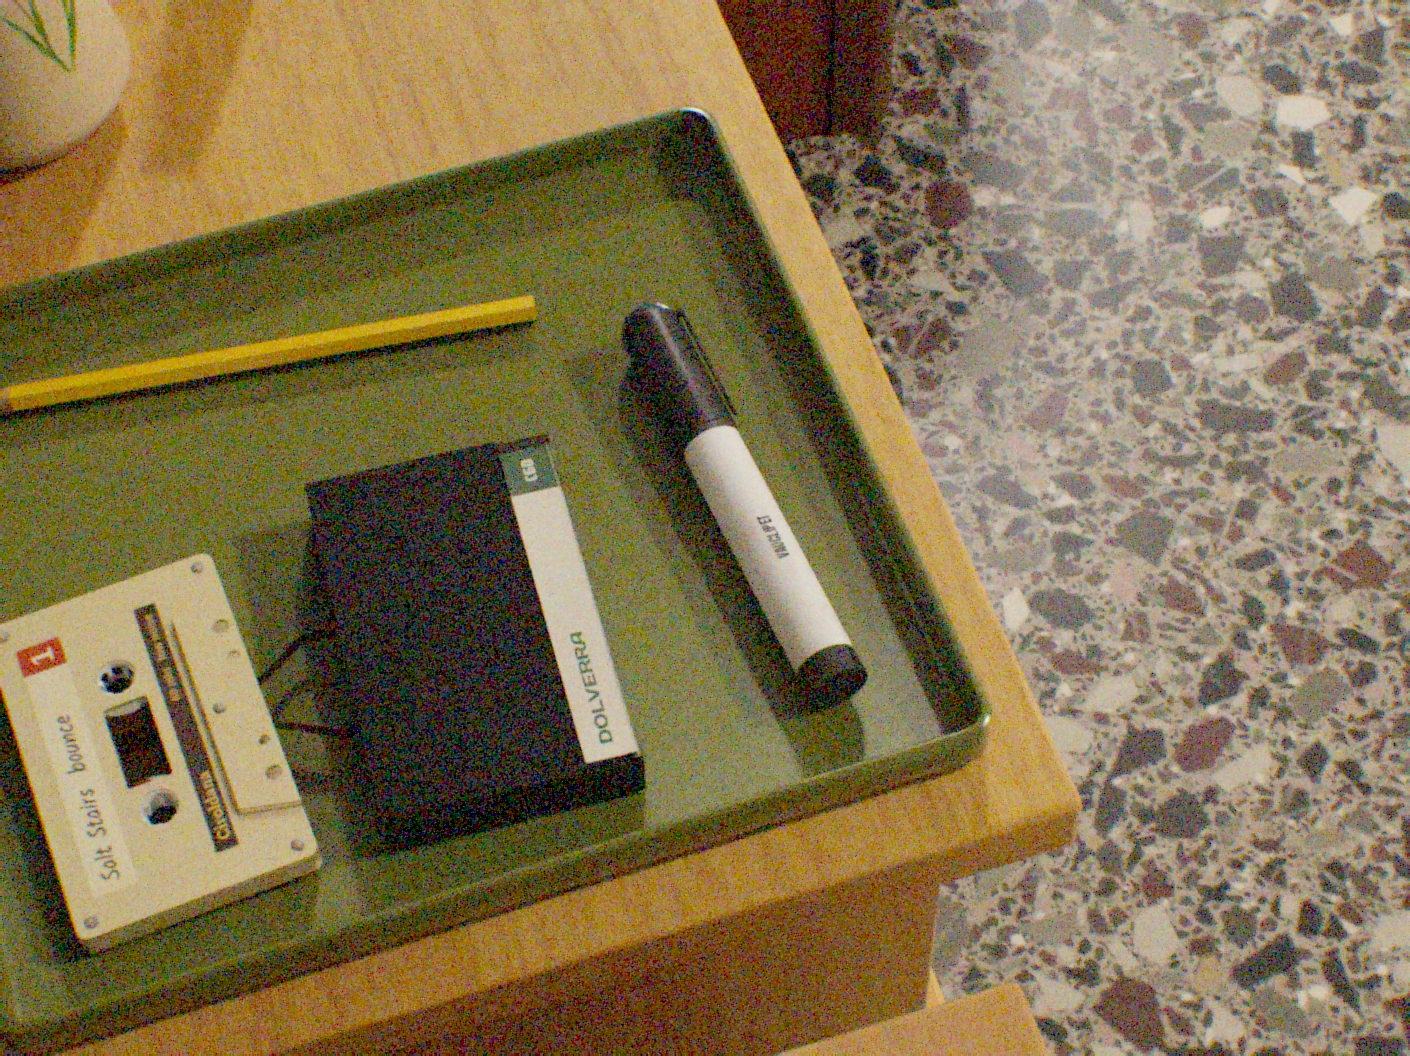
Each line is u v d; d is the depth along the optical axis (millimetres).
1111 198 1841
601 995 758
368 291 837
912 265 1812
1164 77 1901
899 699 754
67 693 748
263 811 725
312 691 759
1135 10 1937
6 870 730
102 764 736
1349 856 1566
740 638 766
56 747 739
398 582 757
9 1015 703
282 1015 709
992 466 1721
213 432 809
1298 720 1616
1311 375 1756
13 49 829
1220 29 1925
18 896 726
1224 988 1523
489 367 820
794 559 760
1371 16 1929
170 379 813
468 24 903
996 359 1768
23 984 712
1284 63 1906
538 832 734
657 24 901
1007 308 1791
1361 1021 1510
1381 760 1600
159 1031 707
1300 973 1527
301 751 749
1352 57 1908
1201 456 1723
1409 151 1860
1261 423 1736
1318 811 1583
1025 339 1776
